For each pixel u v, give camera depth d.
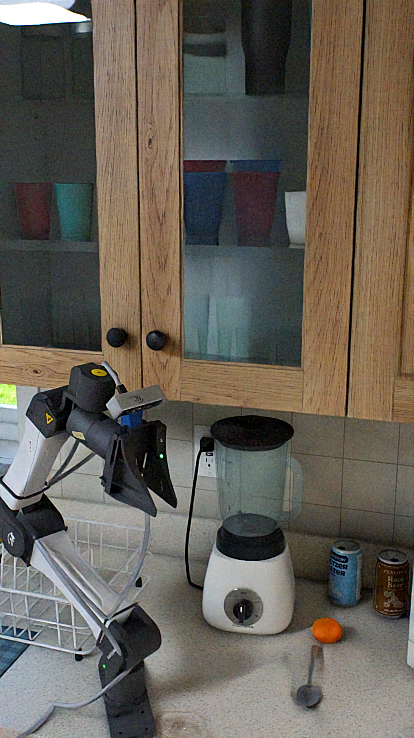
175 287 1.323
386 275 1.208
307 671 1.377
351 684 1.342
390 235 1.194
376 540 1.636
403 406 1.245
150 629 1.257
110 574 1.709
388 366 1.238
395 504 1.606
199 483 1.738
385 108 1.156
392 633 1.491
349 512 1.641
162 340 1.320
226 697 1.309
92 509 1.827
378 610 1.539
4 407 2.019
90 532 1.843
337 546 1.577
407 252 1.197
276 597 1.461
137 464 1.189
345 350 1.254
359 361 1.251
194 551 1.765
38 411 1.244
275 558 1.473
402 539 1.617
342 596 1.568
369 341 1.239
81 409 1.222
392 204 1.183
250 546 1.469
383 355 1.237
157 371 1.368
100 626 1.197
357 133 1.177
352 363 1.255
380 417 1.260
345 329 1.247
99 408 1.192
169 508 1.776
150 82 1.260
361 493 1.624
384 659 1.411
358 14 1.140
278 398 1.308
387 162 1.172
